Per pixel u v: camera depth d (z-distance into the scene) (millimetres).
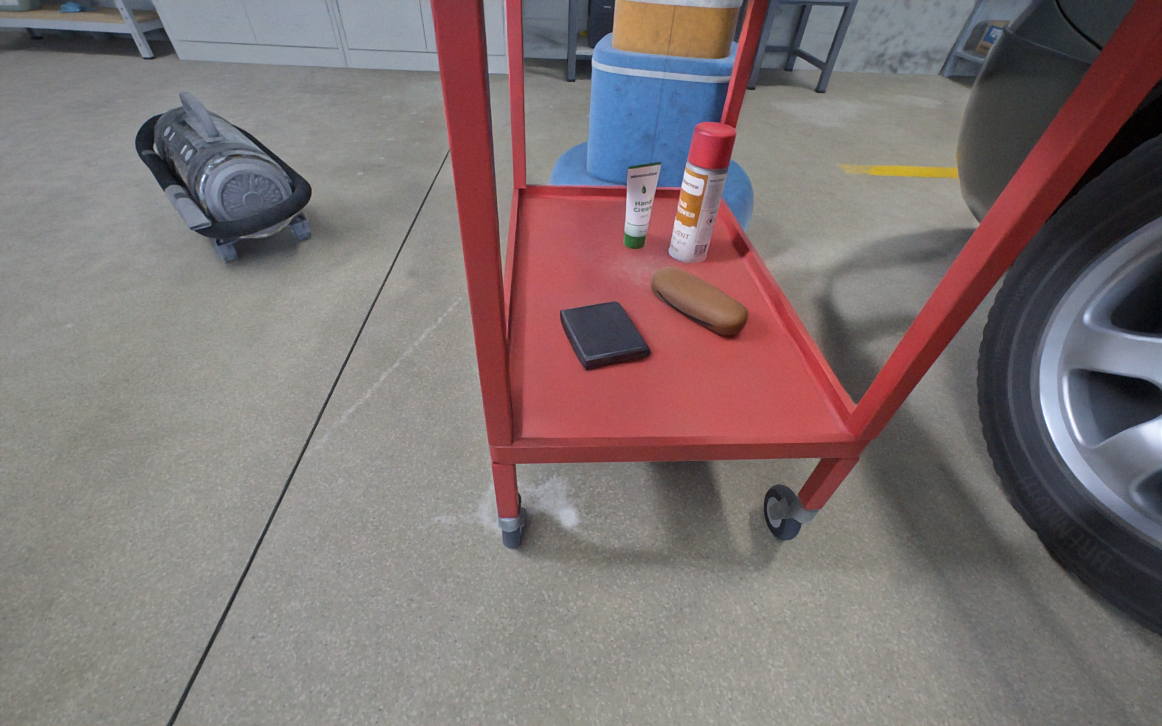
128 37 2941
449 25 245
